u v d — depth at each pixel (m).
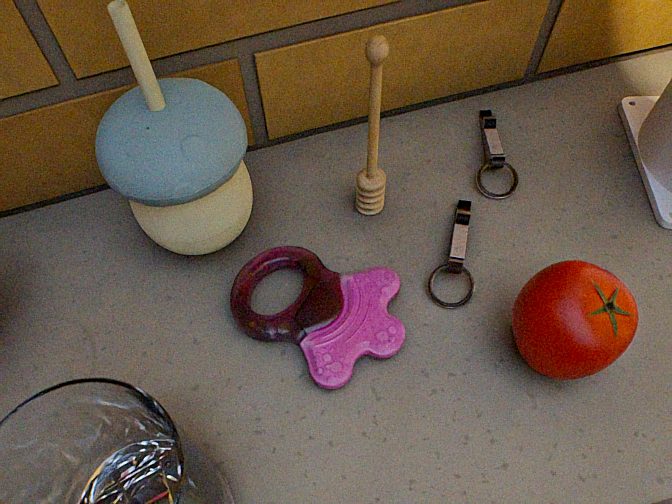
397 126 0.355
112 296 0.310
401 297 0.297
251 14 0.275
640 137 0.326
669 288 0.289
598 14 0.334
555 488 0.247
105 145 0.243
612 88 0.358
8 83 0.270
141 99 0.244
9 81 0.269
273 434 0.267
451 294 0.295
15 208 0.344
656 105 0.312
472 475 0.252
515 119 0.351
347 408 0.271
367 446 0.262
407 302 0.295
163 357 0.290
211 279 0.310
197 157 0.238
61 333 0.301
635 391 0.265
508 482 0.250
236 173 0.274
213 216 0.275
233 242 0.321
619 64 0.368
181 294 0.307
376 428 0.265
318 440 0.264
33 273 0.321
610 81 0.362
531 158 0.335
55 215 0.340
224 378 0.282
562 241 0.306
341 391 0.275
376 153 0.283
